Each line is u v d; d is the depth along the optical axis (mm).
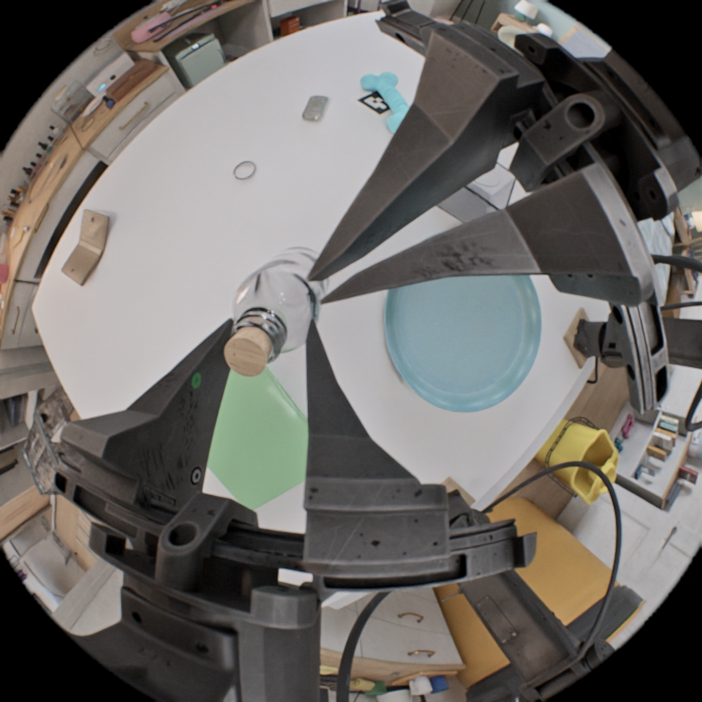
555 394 377
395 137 53
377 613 679
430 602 912
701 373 709
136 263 323
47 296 306
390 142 54
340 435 69
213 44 425
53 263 301
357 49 307
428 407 363
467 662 485
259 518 362
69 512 1163
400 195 59
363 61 312
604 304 374
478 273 56
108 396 333
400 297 344
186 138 309
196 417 89
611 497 127
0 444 397
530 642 87
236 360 86
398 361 337
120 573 439
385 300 319
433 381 355
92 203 301
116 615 266
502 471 381
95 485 53
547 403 377
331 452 59
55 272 304
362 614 114
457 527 264
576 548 732
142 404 71
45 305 306
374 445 64
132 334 330
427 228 346
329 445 63
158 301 330
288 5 351
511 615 130
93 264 304
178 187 318
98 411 333
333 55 307
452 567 56
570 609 403
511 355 360
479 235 53
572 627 305
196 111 303
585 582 483
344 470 51
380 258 345
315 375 86
